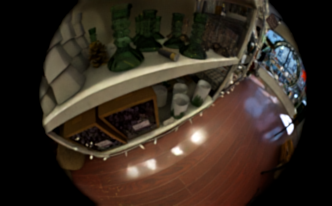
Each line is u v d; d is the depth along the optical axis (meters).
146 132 0.349
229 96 0.740
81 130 0.106
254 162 0.272
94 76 0.099
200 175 0.290
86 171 0.140
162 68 0.124
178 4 0.299
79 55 0.085
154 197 0.181
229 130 0.488
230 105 0.657
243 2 0.097
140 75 0.108
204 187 0.231
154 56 0.155
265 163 0.214
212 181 0.254
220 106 0.637
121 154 0.322
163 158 0.354
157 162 0.334
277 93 1.103
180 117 0.412
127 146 0.293
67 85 0.050
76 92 0.068
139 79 0.111
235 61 0.278
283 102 0.891
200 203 0.148
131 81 0.105
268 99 0.861
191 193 0.210
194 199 0.176
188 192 0.216
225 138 0.447
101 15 0.151
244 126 0.508
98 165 0.220
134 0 0.185
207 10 0.381
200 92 0.405
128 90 0.112
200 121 0.530
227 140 0.436
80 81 0.074
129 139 0.310
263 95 0.907
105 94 0.090
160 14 0.318
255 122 0.534
